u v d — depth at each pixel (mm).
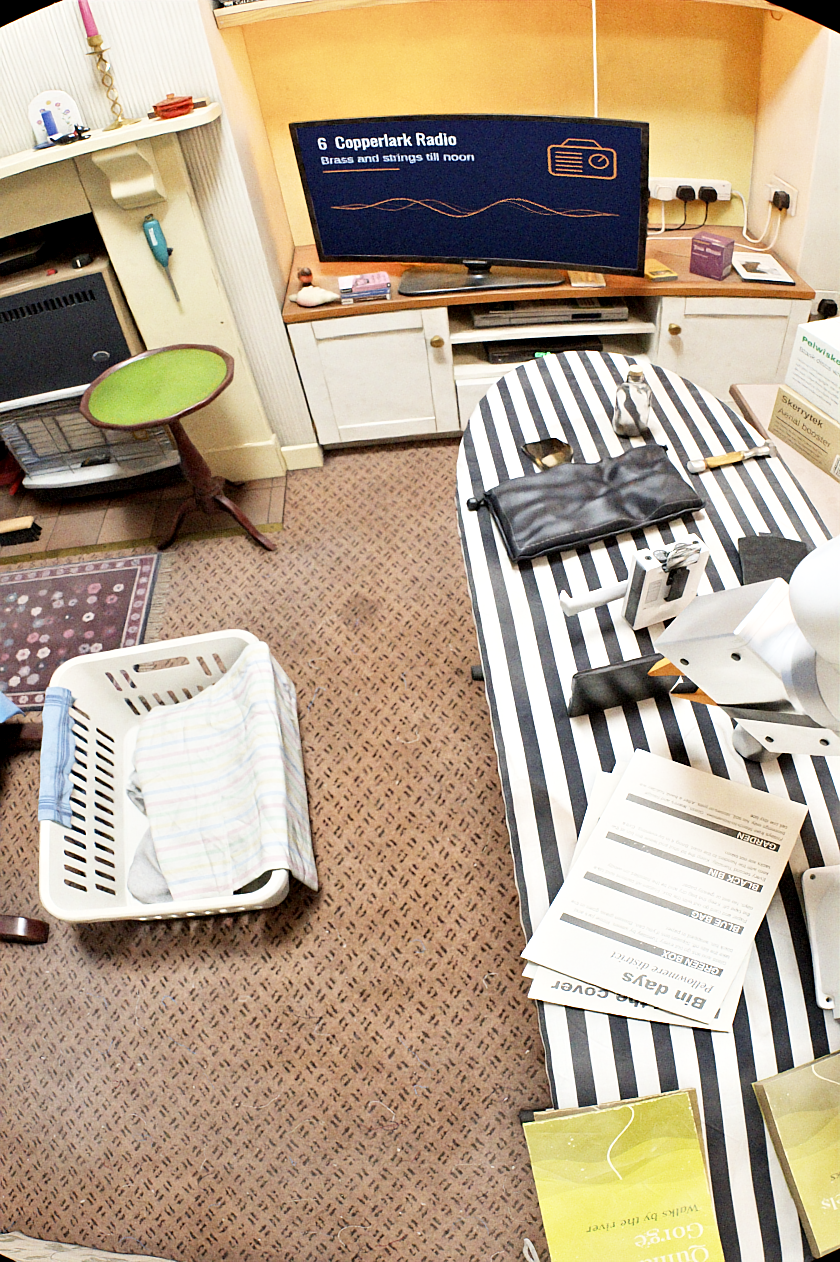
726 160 1617
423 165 1373
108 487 1962
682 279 1591
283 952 1270
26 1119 1066
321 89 1451
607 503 756
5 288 1469
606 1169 399
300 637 1699
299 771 1374
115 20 924
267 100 1468
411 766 1478
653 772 602
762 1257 351
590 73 1407
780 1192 382
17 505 2112
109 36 953
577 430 890
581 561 761
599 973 507
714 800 580
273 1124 1066
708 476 822
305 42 1318
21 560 1963
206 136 1199
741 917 519
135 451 1900
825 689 355
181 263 1446
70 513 2053
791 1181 378
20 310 1498
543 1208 384
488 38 1323
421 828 1397
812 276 1621
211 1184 990
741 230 1790
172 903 1107
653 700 655
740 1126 423
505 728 656
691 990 489
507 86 1455
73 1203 957
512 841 602
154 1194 975
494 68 1406
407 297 1614
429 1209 945
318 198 1506
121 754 1541
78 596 1846
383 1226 928
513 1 1225
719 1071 455
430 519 1884
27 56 957
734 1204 383
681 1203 373
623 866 555
